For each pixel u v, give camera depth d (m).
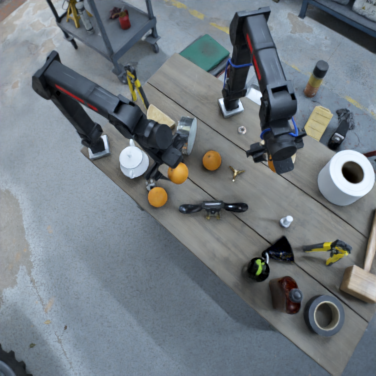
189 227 0.939
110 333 1.568
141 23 2.023
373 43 2.154
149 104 1.140
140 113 0.689
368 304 0.798
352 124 1.308
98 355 1.529
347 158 0.864
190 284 1.624
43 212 1.877
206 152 1.036
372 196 0.918
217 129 1.068
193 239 0.923
